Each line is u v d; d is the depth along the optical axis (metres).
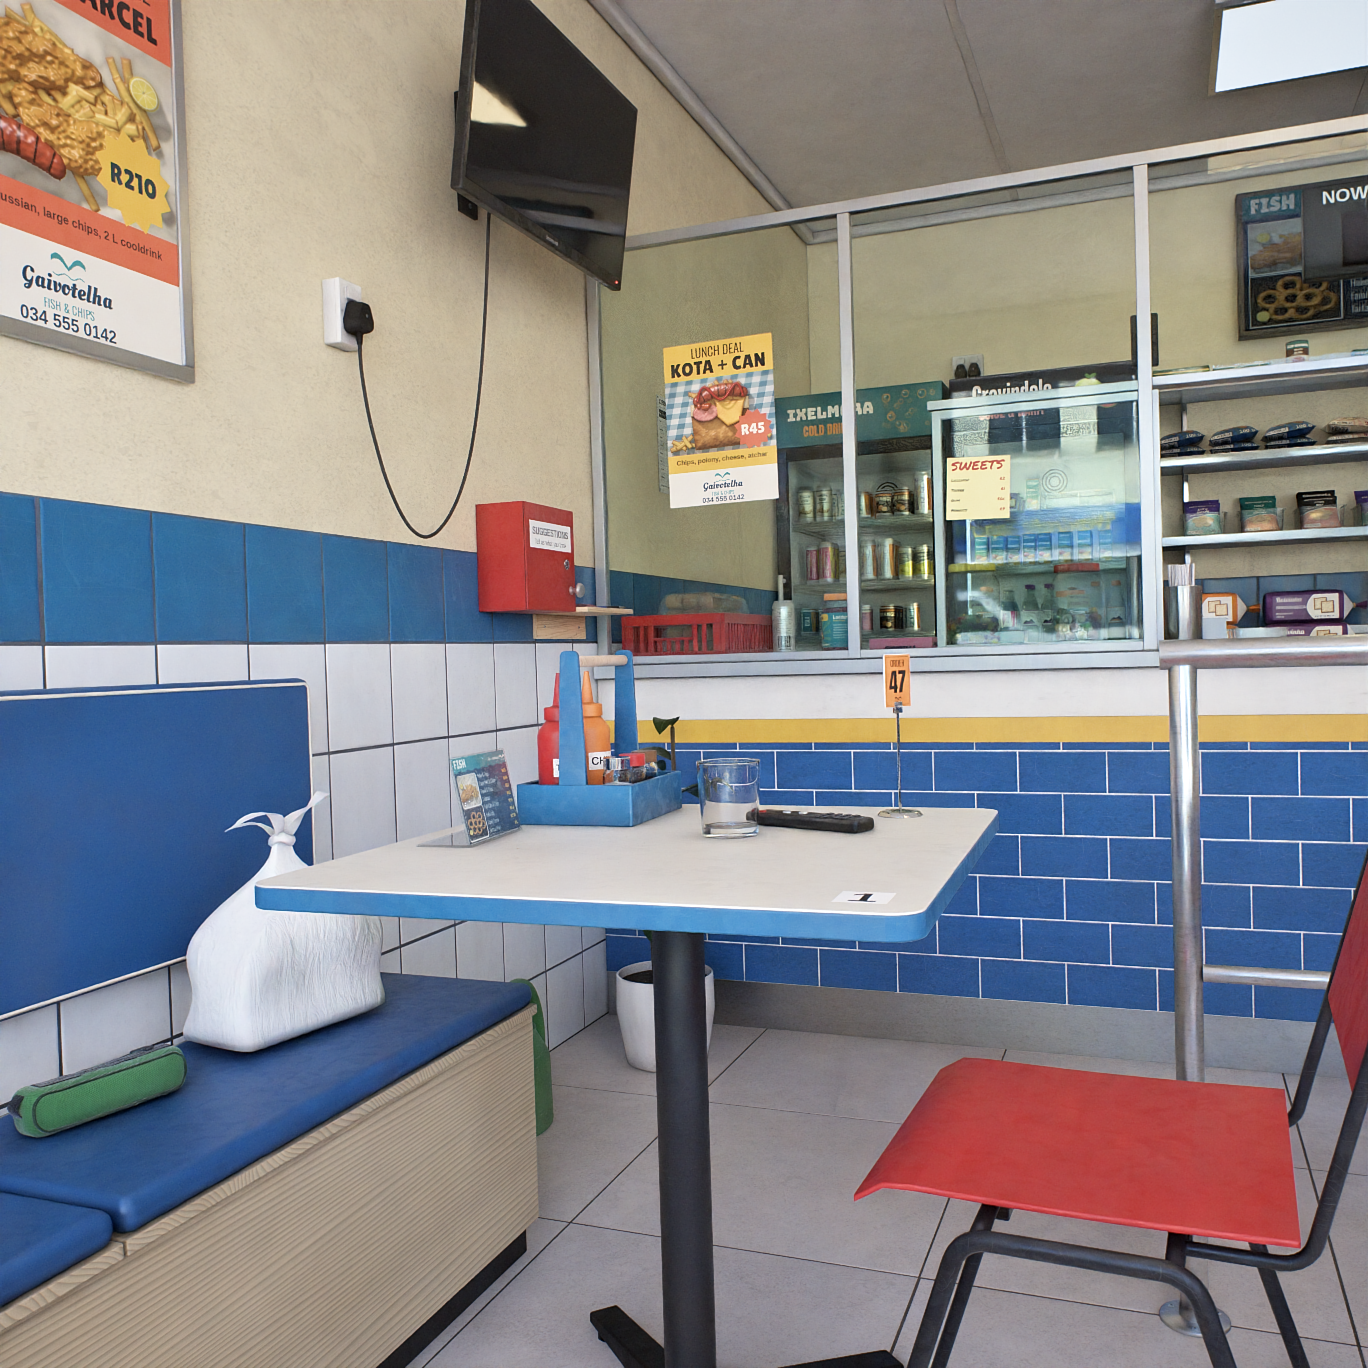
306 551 2.191
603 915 1.131
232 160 2.036
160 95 1.875
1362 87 4.072
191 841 1.841
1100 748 2.833
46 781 1.604
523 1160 1.950
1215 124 4.343
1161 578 2.816
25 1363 1.098
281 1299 1.415
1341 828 2.658
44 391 1.683
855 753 3.044
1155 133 4.406
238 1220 1.352
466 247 2.725
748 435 3.138
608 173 2.848
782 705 3.109
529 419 2.984
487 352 2.802
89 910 1.664
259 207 2.095
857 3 3.460
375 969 1.808
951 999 2.981
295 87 2.189
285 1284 1.422
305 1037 1.706
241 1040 1.607
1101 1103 1.377
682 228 3.172
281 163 2.150
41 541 1.673
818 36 3.640
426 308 2.571
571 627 3.143
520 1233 1.937
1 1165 1.290
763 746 3.131
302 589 2.179
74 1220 1.156
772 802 3.127
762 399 3.121
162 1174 1.256
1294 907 2.696
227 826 1.913
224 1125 1.386
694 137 4.099
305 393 2.200
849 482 3.036
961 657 2.918
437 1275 1.716
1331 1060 2.683
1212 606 4.548
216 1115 1.418
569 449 3.184
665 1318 1.481
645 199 3.693
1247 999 2.737
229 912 1.677
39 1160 1.301
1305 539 4.708
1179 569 2.920
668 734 3.223
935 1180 1.187
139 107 1.836
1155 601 2.787
